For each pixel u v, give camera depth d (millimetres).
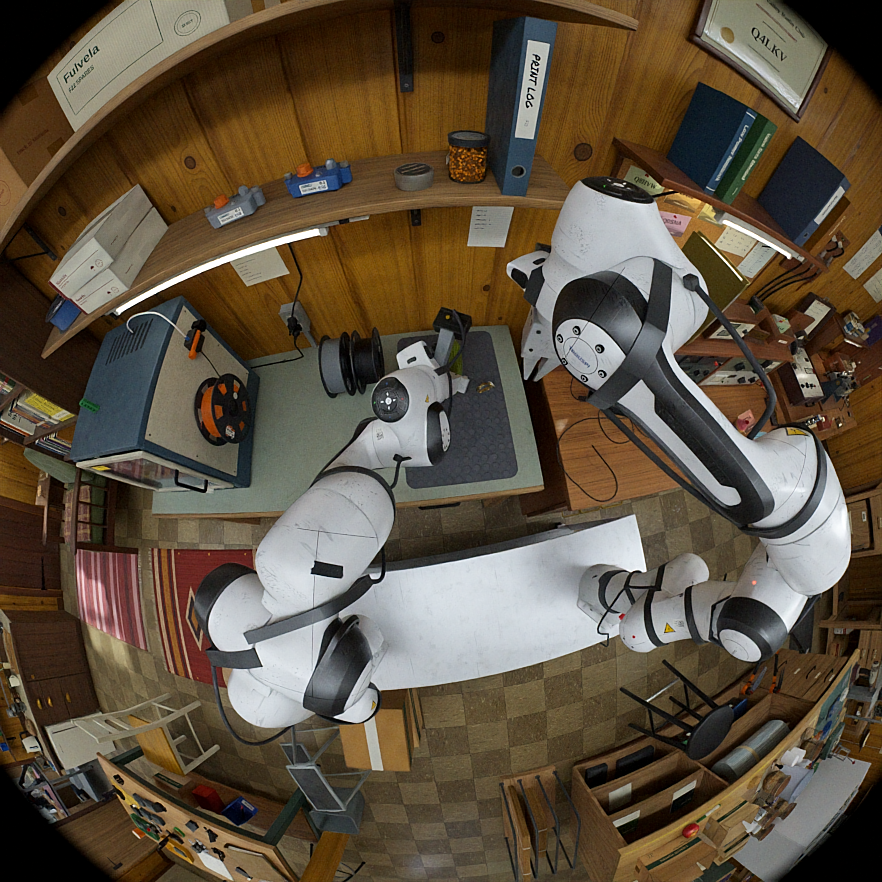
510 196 391
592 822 623
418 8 157
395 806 1002
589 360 206
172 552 1491
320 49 207
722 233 586
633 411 215
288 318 847
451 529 1602
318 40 187
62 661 726
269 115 308
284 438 957
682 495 1643
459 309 1001
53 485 1045
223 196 351
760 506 153
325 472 356
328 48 209
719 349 749
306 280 772
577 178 531
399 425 481
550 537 1376
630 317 171
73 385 536
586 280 191
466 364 1038
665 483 921
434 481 913
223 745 1055
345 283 816
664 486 917
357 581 330
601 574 759
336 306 902
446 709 1277
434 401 540
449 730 1229
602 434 976
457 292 920
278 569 231
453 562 847
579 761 1101
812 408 1010
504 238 722
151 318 546
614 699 1251
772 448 154
